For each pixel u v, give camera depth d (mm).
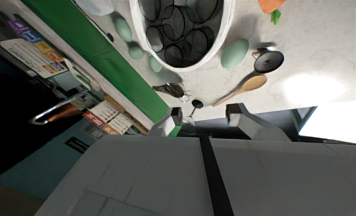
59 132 7075
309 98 263
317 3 167
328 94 239
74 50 390
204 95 439
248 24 224
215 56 306
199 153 52
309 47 204
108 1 168
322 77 225
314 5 170
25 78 6423
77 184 57
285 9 187
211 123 1823
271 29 213
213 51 218
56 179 3067
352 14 159
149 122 525
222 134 1893
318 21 179
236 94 345
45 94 7016
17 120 6064
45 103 6923
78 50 406
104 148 73
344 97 229
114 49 504
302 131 466
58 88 1694
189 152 54
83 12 441
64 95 1736
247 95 342
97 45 457
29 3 346
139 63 504
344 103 330
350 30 170
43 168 2961
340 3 158
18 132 5144
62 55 412
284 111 1039
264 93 310
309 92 254
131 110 511
